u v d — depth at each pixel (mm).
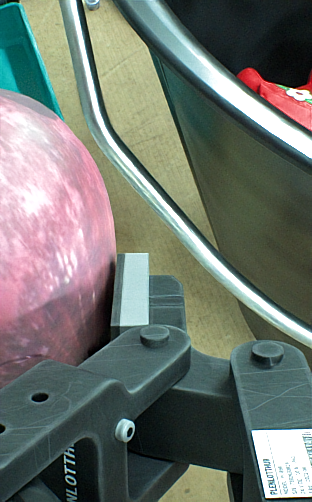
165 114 541
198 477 424
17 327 160
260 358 132
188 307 472
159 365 133
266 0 423
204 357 145
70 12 241
